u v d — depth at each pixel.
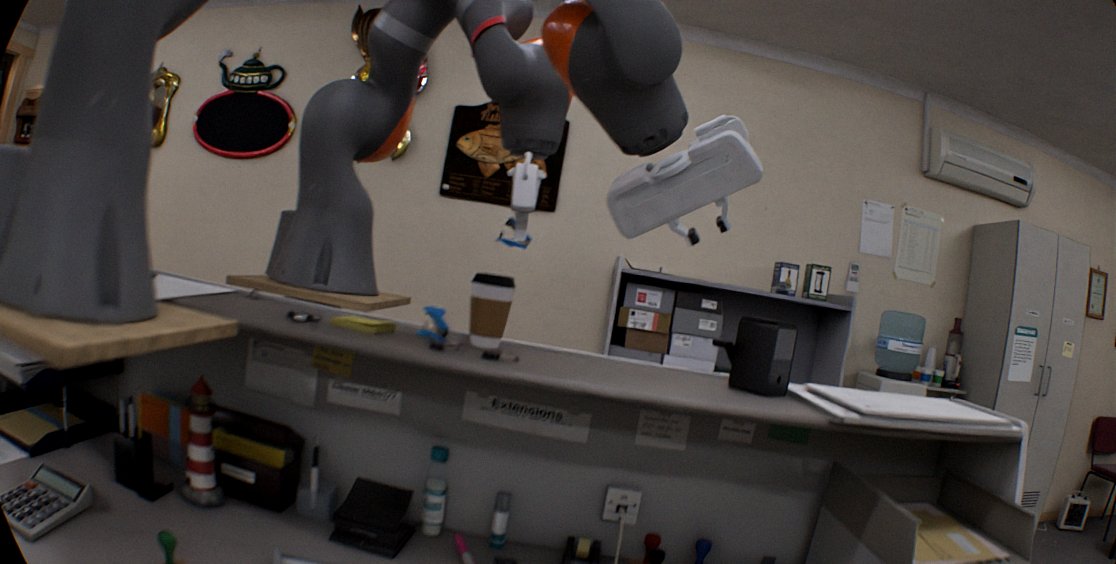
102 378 1.072
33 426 0.812
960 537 0.765
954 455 0.972
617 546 1.044
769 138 3.320
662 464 1.041
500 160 3.316
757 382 0.903
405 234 3.374
